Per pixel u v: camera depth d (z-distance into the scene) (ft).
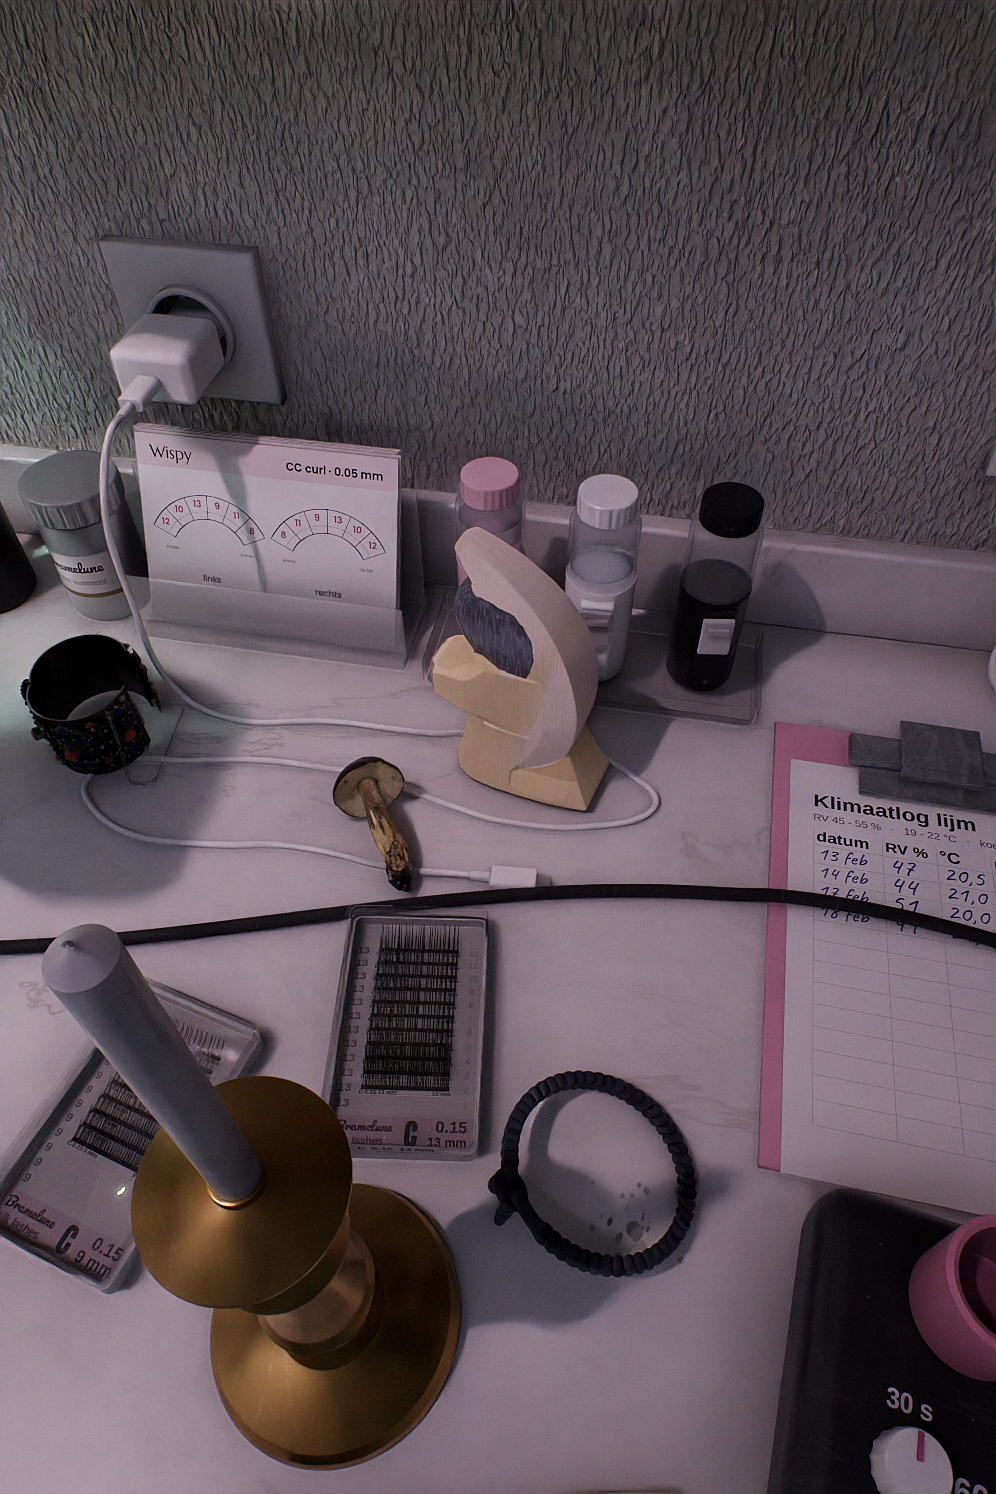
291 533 1.749
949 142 1.271
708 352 1.545
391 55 1.318
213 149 1.455
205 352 1.568
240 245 1.557
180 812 1.601
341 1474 1.033
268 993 1.391
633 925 1.458
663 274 1.467
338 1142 0.749
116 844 1.560
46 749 1.691
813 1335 0.995
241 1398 1.041
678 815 1.589
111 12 1.343
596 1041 1.341
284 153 1.440
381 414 1.746
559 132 1.349
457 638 1.538
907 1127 1.251
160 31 1.349
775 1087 1.287
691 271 1.456
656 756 1.670
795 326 1.488
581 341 1.571
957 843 1.536
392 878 1.468
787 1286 1.144
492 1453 1.043
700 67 1.261
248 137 1.433
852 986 1.379
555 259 1.481
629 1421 1.061
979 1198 1.195
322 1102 0.770
